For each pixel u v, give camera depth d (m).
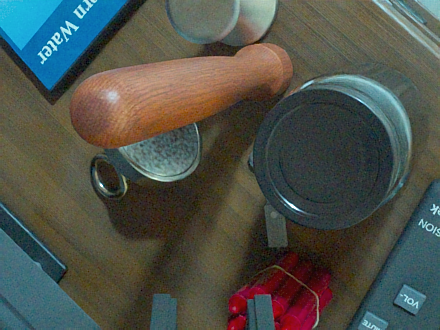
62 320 0.557
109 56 0.592
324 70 0.539
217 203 0.584
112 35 0.588
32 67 0.601
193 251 0.599
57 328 0.547
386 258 0.549
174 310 0.232
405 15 0.825
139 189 0.604
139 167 0.523
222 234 0.588
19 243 0.644
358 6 0.523
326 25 0.533
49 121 0.620
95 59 0.597
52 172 0.628
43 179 0.632
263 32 0.541
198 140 0.565
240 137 0.569
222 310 0.600
